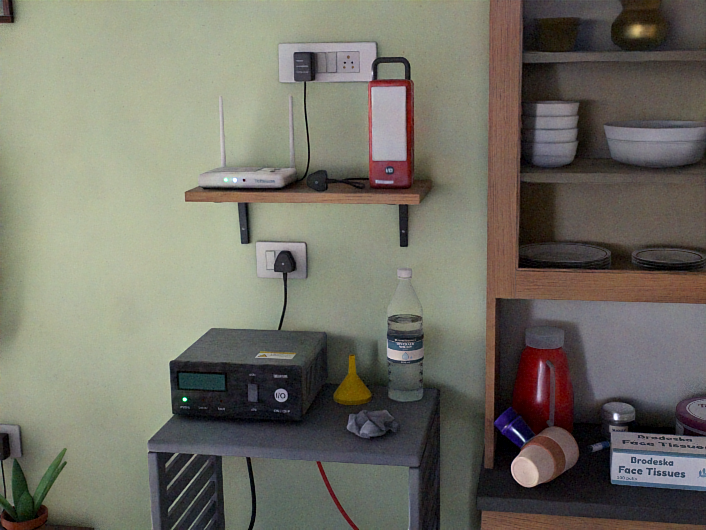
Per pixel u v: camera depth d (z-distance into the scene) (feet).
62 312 8.119
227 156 7.589
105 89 7.655
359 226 7.515
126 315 8.020
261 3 7.299
